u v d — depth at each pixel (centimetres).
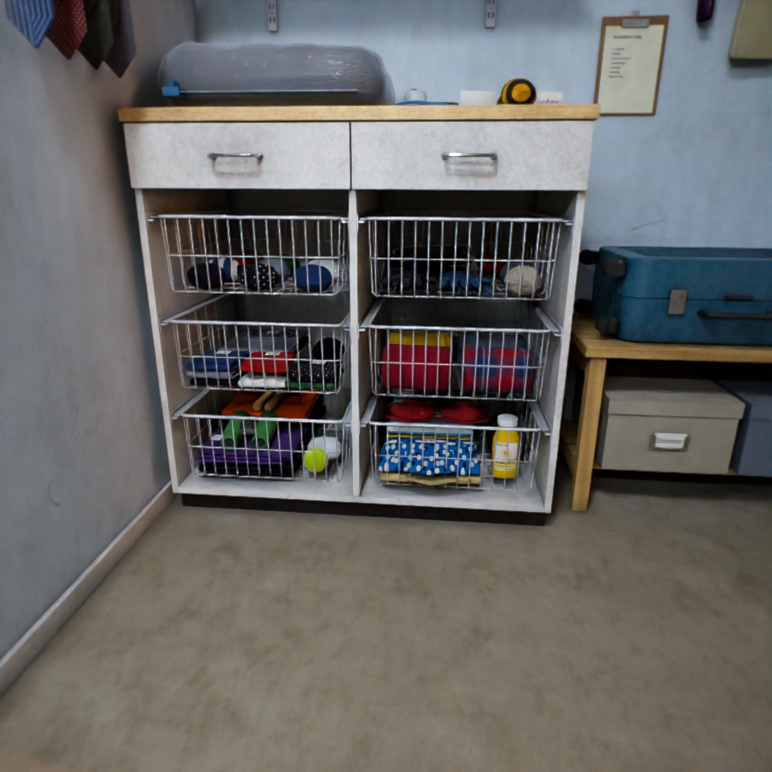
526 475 153.0
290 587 120.7
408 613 113.5
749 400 140.5
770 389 148.5
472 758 84.5
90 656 102.6
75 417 112.9
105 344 122.3
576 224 117.0
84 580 115.8
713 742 87.1
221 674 98.9
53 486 107.1
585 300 163.2
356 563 128.7
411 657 102.7
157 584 121.4
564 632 108.8
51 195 103.8
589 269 172.4
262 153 116.8
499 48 156.4
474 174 114.3
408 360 133.7
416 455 145.6
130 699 93.9
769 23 143.0
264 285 131.2
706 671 100.1
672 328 135.8
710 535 140.0
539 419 139.1
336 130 114.1
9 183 93.6
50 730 88.5
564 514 148.8
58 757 84.3
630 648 105.1
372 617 112.4
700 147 159.3
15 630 98.5
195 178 119.7
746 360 132.7
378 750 85.6
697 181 162.1
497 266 144.4
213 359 141.4
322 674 99.0
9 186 93.6
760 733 88.6
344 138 114.5
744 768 83.2
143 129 117.6
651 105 156.7
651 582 122.9
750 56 146.1
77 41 94.0
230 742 86.7
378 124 113.0
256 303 183.5
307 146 115.6
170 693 95.1
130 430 133.5
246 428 148.2
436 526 143.1
